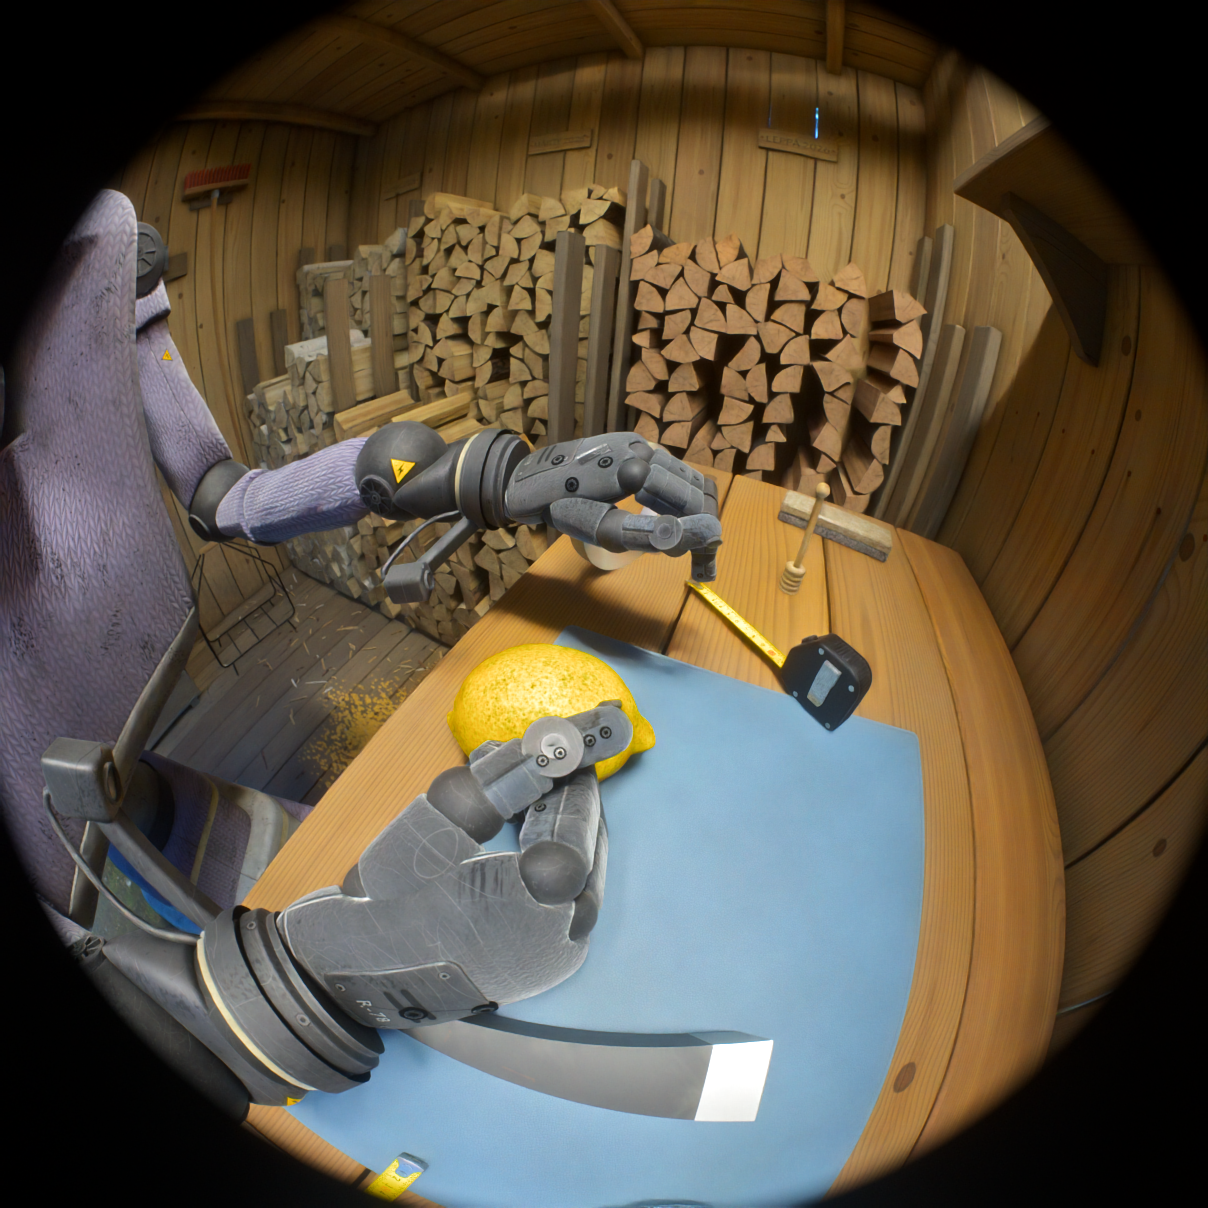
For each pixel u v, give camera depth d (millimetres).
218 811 289
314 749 1002
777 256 640
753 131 597
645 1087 66
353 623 1439
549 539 948
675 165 760
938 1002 88
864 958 124
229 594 1345
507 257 842
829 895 157
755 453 939
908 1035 78
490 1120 59
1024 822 166
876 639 325
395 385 1143
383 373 1075
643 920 153
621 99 621
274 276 968
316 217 958
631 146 744
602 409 951
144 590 174
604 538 210
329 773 955
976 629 347
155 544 185
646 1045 84
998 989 74
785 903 157
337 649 1327
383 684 1233
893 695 274
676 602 346
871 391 799
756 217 792
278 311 1066
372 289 879
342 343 881
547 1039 82
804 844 183
